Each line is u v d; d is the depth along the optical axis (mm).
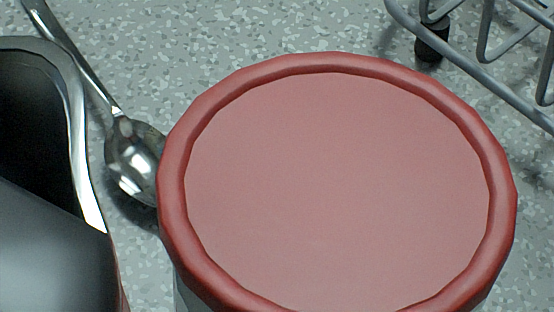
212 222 396
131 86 575
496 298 521
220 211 398
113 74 579
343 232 396
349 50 594
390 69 432
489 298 521
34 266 256
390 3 578
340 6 610
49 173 308
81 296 255
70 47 577
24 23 594
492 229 398
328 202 402
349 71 433
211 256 389
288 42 595
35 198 270
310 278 386
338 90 429
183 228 391
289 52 592
